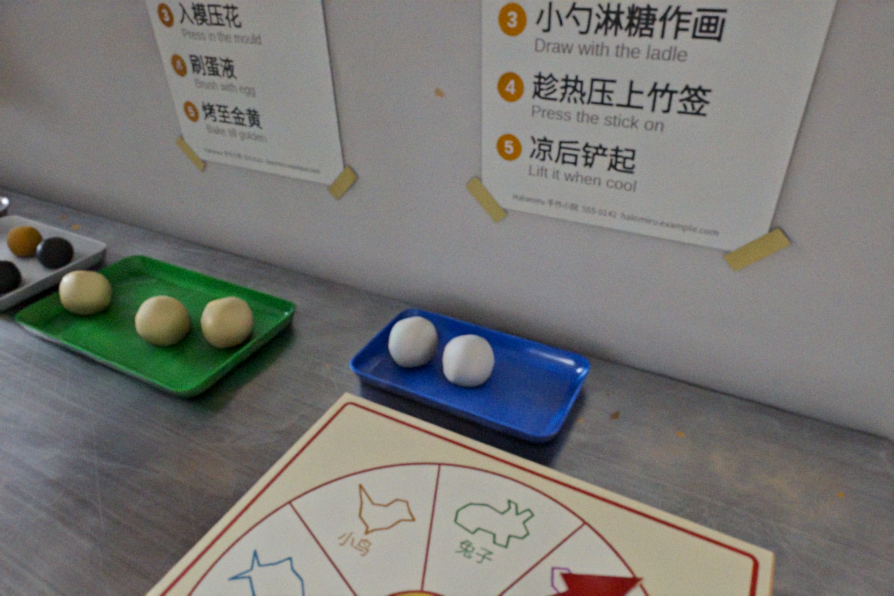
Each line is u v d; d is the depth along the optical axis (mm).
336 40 480
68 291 563
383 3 444
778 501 382
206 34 541
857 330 398
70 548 370
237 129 584
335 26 474
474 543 343
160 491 405
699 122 379
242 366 515
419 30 441
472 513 361
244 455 429
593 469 409
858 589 332
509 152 454
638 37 372
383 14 449
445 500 369
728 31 347
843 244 376
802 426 435
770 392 451
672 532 345
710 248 418
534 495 370
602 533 346
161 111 627
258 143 579
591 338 506
